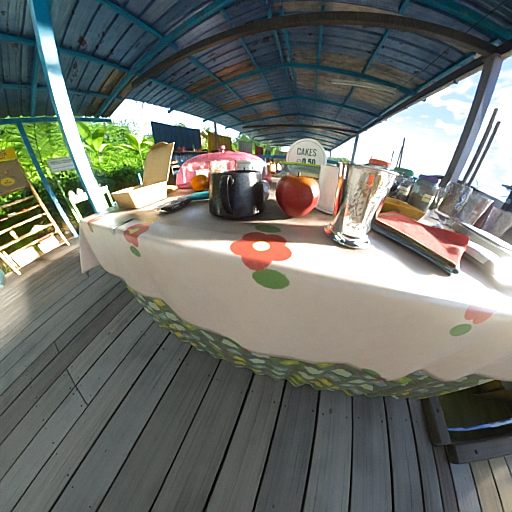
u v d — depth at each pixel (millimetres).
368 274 114
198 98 2447
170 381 532
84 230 276
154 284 244
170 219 217
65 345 504
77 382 383
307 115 3943
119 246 213
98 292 913
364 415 400
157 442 309
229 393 521
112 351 576
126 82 1147
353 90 1844
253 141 30226
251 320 168
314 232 180
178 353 655
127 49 730
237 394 520
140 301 522
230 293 157
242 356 428
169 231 179
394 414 367
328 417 422
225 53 1278
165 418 392
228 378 579
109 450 227
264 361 393
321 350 171
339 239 157
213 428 393
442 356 111
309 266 124
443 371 124
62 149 2409
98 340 602
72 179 3042
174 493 181
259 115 4157
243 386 552
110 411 345
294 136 7828
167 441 322
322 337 154
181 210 255
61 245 1620
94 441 230
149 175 369
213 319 210
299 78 2003
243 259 133
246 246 148
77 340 557
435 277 106
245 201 188
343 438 343
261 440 367
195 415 433
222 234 169
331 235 166
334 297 119
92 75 798
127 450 252
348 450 302
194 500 175
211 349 527
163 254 168
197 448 322
